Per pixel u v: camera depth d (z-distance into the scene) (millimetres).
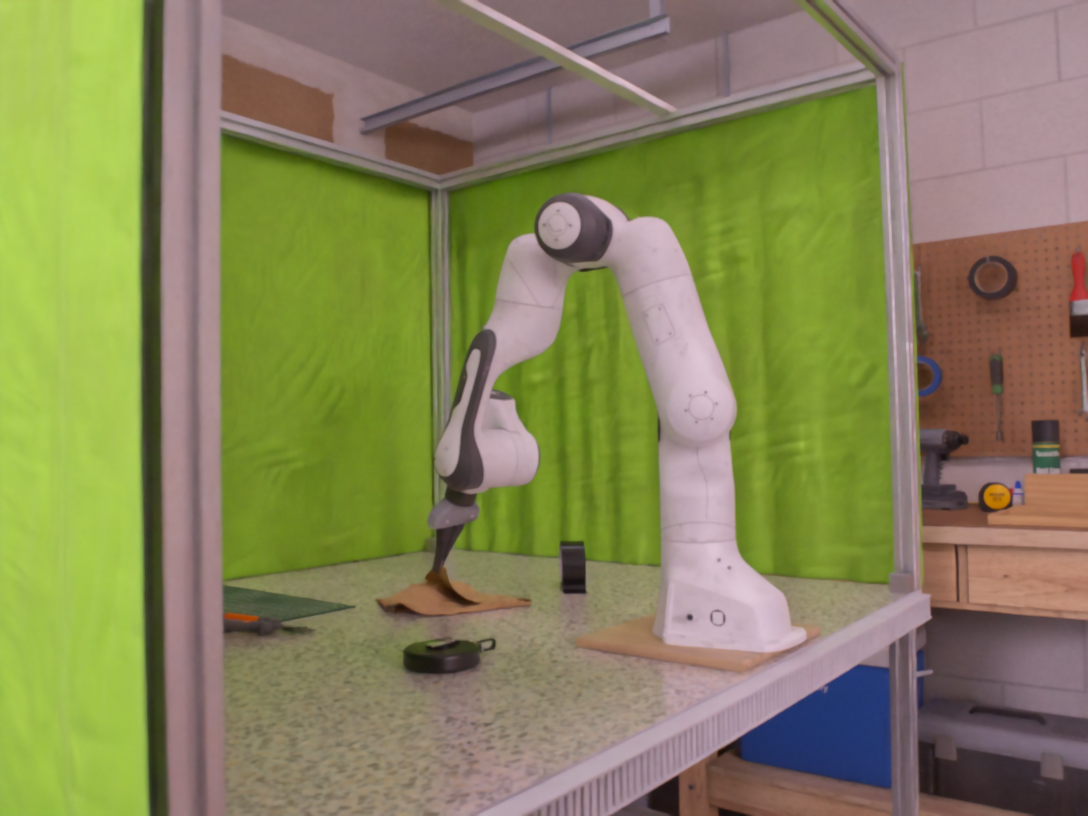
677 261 1333
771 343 1970
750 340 2001
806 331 1920
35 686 621
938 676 2537
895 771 1725
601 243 1331
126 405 550
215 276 574
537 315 1422
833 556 1882
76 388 575
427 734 941
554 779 817
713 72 3013
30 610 626
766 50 2896
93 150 577
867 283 1840
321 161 2279
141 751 534
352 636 1424
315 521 2219
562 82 3387
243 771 838
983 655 2464
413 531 2488
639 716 988
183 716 544
